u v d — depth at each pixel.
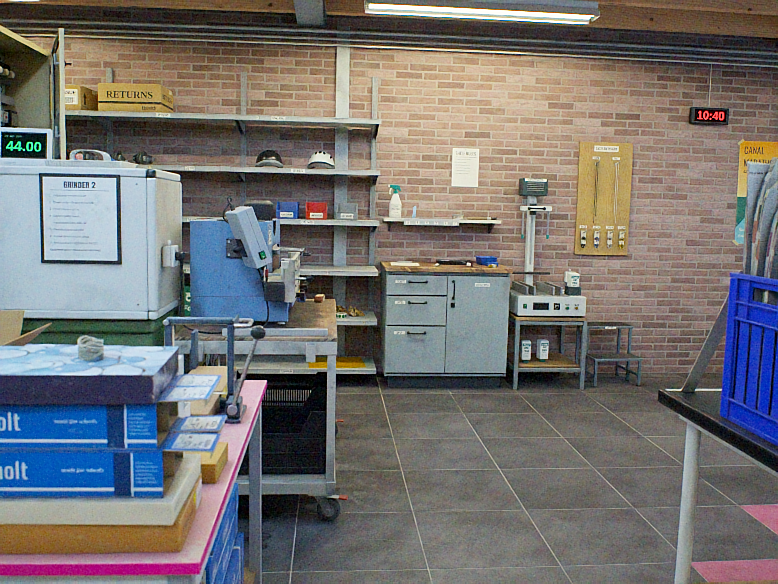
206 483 1.342
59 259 2.679
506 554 2.714
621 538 2.865
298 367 5.204
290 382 5.326
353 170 5.034
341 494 3.256
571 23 5.278
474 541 2.817
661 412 4.731
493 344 5.190
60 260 2.680
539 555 2.710
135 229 2.699
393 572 2.560
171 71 5.337
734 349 1.815
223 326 3.048
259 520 2.157
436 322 5.137
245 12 5.334
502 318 5.174
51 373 1.019
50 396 1.017
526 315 5.225
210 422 1.195
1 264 2.671
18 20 5.147
